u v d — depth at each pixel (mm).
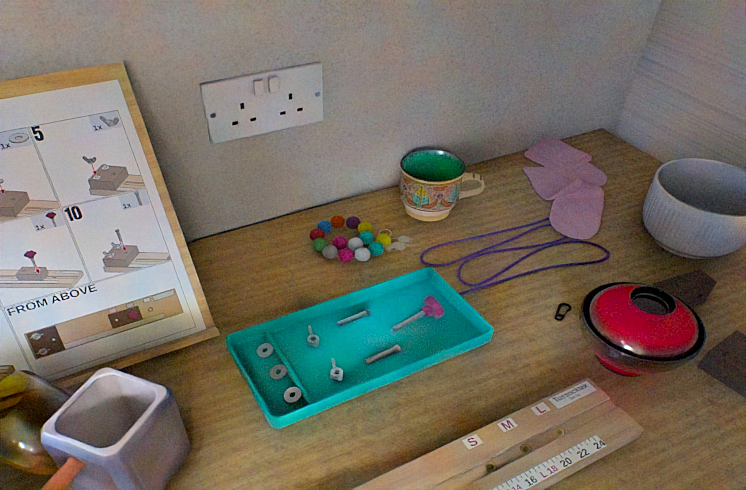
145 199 648
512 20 868
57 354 640
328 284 779
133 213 646
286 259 814
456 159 870
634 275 808
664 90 1039
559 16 906
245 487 568
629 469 593
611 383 671
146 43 652
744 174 834
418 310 744
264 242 839
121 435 592
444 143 963
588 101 1065
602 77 1042
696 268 822
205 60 694
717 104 968
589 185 910
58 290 629
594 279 800
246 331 690
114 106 619
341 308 742
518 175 985
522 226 877
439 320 733
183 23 656
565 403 625
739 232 772
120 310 658
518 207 918
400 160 941
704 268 823
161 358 681
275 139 808
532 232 872
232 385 656
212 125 741
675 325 625
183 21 655
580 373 681
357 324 724
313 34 737
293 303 752
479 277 797
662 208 800
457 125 951
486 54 886
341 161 886
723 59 935
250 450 597
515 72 937
